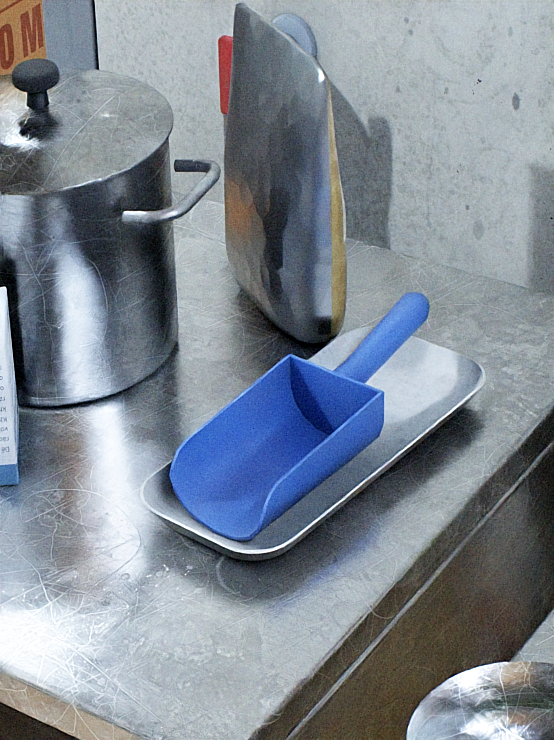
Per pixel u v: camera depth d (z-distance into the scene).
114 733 1.240
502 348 1.516
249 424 1.419
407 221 1.735
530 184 1.643
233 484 1.396
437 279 1.604
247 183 1.529
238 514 1.375
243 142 1.532
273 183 1.494
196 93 1.819
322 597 1.306
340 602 1.300
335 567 1.329
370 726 1.342
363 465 1.411
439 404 1.460
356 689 1.309
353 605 1.297
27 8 3.764
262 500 1.384
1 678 1.289
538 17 1.573
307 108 1.443
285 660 1.261
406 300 1.448
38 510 1.413
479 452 1.414
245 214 1.542
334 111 1.733
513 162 1.644
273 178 1.493
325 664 1.264
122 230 1.457
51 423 1.497
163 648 1.282
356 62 1.697
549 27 1.571
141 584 1.336
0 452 1.426
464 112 1.652
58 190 1.419
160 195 1.481
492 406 1.457
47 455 1.465
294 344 1.550
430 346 1.492
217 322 1.586
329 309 1.513
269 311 1.550
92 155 1.438
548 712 1.244
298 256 1.494
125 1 1.824
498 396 1.466
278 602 1.307
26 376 1.500
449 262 1.726
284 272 1.510
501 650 1.492
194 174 1.862
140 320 1.501
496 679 1.242
